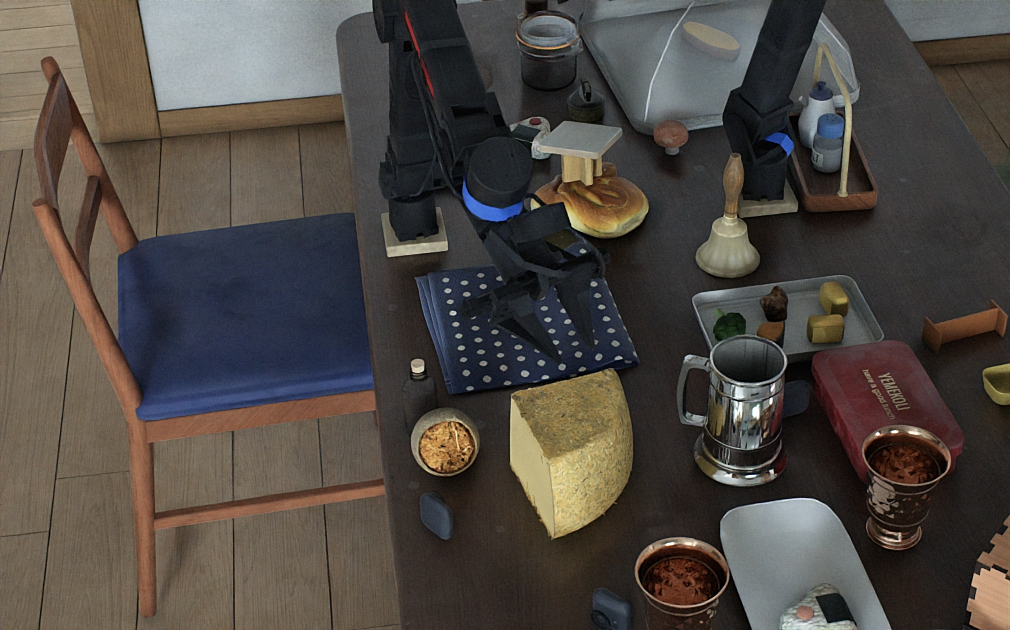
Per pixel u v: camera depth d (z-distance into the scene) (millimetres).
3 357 3221
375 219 2261
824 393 1910
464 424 1840
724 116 2216
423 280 2144
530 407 1807
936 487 1722
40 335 3271
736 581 1720
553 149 2189
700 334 2057
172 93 3763
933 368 1998
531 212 1634
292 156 3749
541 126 2372
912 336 2045
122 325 2556
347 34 2658
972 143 2375
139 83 3723
